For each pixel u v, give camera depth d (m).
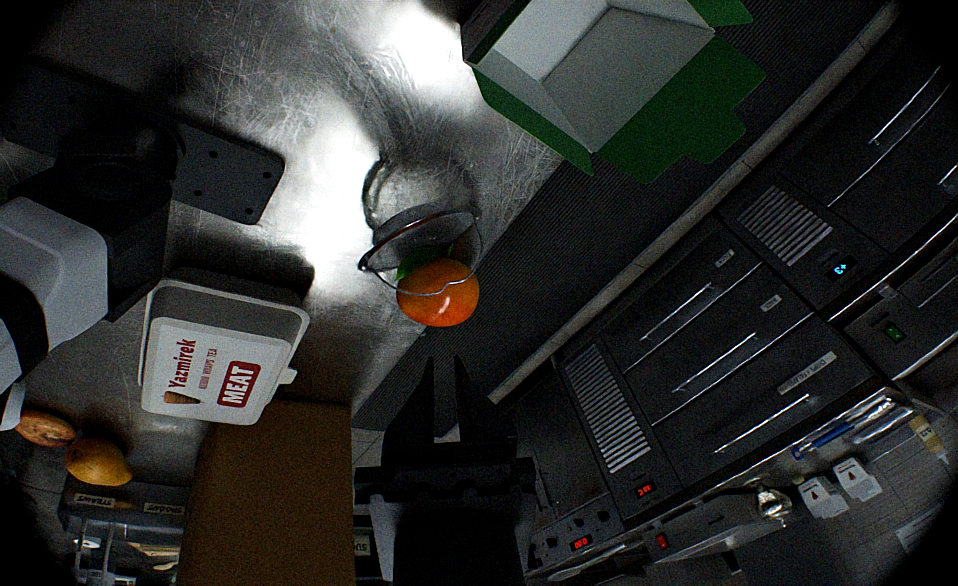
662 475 1.435
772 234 1.384
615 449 1.622
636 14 0.278
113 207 0.204
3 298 0.148
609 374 1.765
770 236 1.388
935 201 1.004
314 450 0.518
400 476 0.192
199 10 0.255
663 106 0.240
